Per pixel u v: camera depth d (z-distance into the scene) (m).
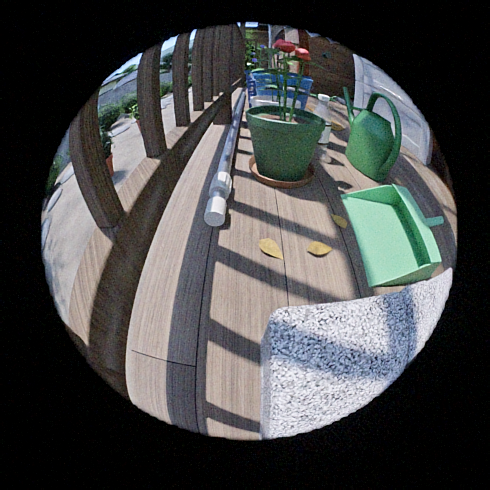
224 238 0.343
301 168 0.424
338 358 0.109
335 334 0.123
